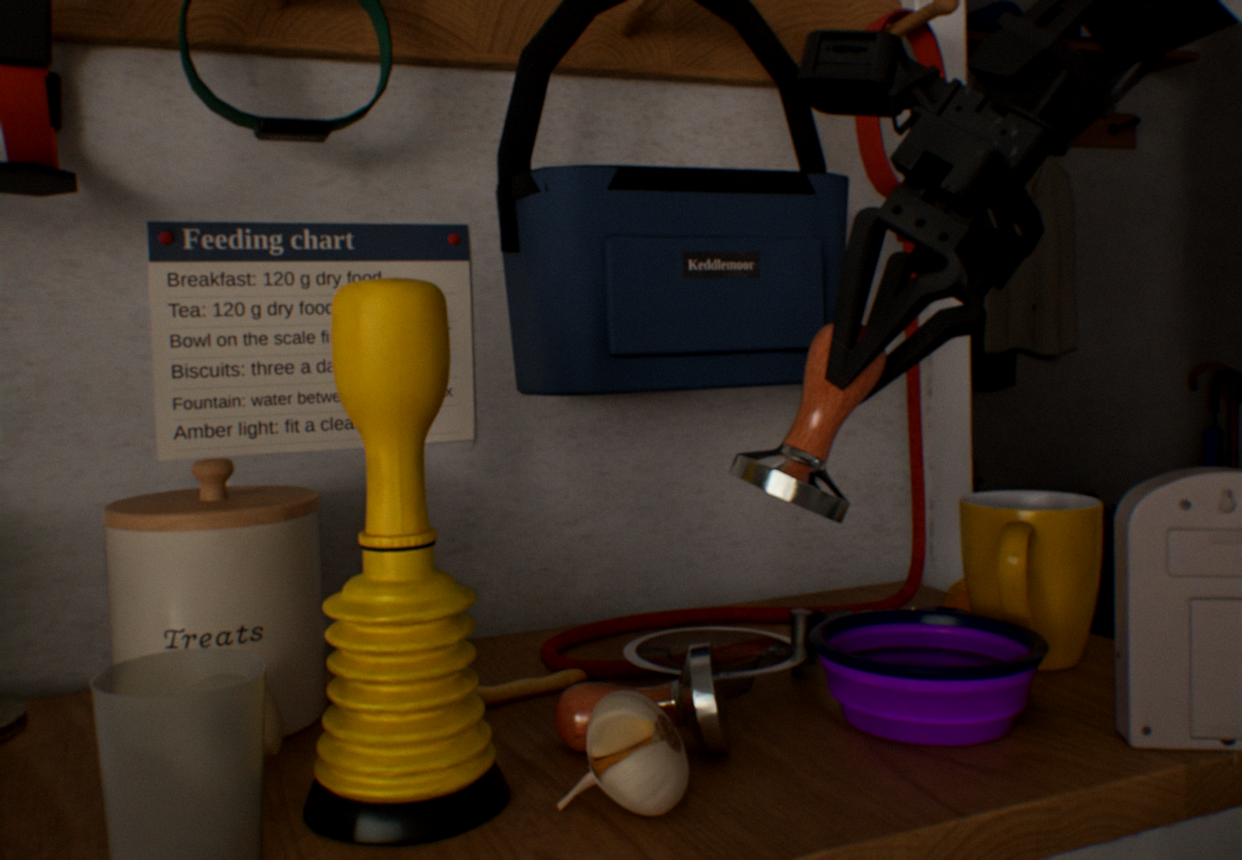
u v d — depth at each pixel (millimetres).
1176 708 597
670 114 935
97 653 780
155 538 626
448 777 525
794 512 993
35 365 760
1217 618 592
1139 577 596
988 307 2981
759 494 979
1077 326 3237
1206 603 592
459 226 867
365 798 519
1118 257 3289
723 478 965
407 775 518
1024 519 724
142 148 781
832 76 550
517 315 808
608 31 892
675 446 946
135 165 780
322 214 829
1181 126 3370
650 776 516
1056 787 555
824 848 497
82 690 777
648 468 937
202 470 673
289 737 657
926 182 493
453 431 870
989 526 738
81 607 775
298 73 820
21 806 569
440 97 860
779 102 975
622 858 493
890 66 543
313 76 824
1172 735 598
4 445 754
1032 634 651
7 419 754
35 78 588
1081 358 3246
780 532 988
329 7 809
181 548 625
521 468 894
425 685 533
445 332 543
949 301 1031
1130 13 500
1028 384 3174
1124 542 603
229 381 806
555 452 905
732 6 854
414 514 543
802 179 808
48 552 766
